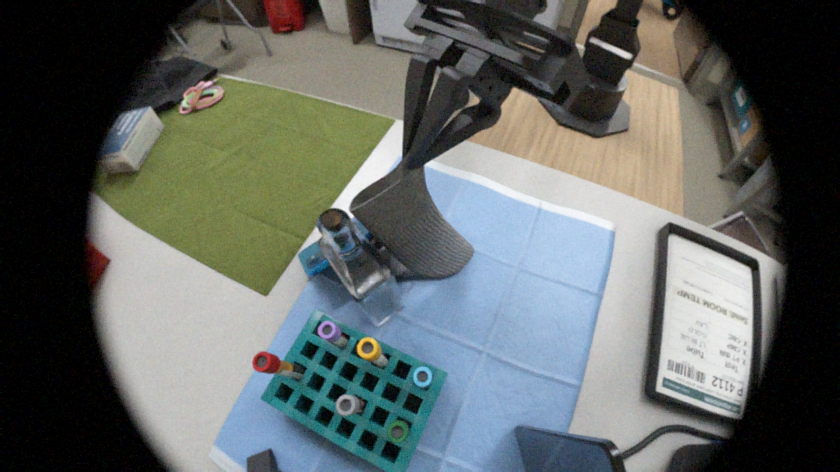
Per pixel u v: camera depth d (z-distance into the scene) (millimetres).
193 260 375
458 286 364
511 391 311
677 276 372
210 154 462
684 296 359
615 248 396
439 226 295
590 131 605
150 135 465
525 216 414
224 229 396
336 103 520
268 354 215
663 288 350
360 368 277
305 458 276
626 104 656
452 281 367
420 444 286
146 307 342
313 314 299
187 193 425
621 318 351
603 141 605
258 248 384
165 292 352
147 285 356
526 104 652
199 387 303
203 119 504
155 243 385
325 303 351
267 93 536
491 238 397
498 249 389
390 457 257
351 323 341
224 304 349
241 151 465
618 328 345
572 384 314
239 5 2160
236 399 300
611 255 388
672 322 343
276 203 418
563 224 409
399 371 314
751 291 362
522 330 341
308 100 525
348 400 228
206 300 350
